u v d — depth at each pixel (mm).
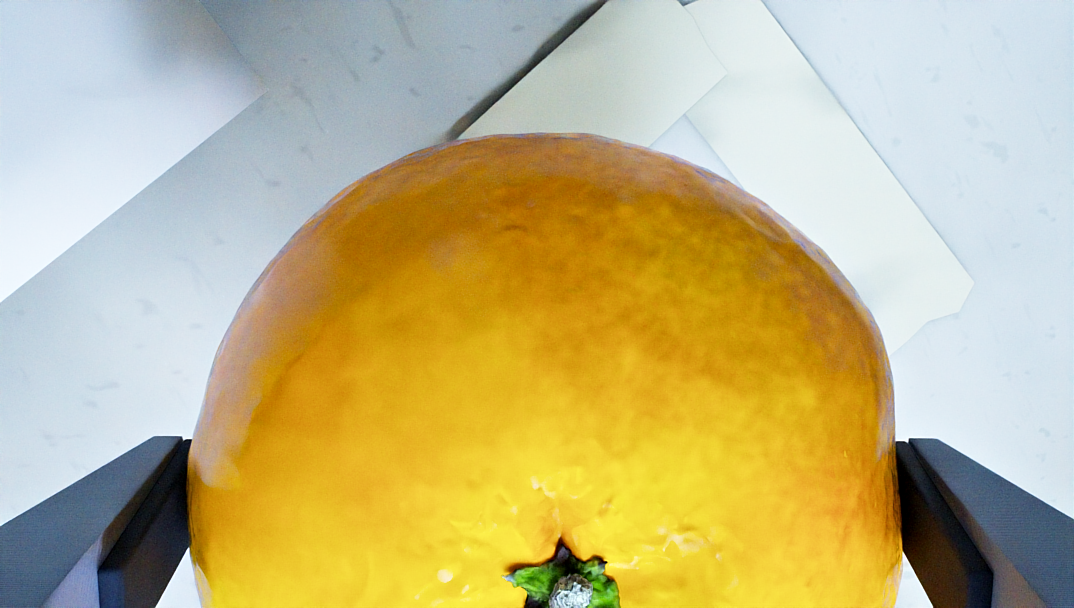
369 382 130
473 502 129
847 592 137
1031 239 238
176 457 155
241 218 205
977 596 130
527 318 130
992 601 130
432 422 128
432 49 210
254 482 134
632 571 132
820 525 134
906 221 231
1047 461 242
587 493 129
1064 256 240
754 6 221
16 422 200
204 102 184
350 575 131
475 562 130
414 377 129
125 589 130
